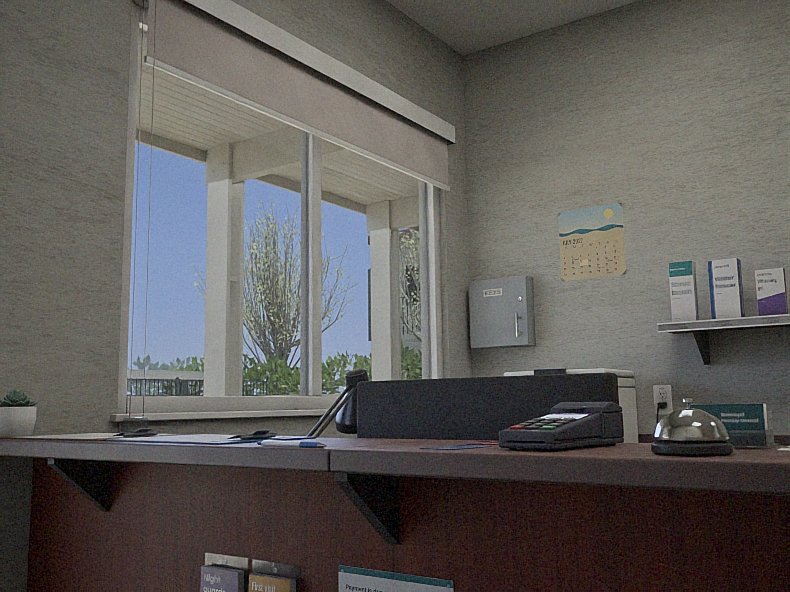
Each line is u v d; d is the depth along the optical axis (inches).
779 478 28.60
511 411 50.73
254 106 94.34
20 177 70.36
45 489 66.45
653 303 119.03
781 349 107.98
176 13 85.75
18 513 67.34
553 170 131.29
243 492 52.68
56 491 65.47
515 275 133.35
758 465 29.07
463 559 42.39
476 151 140.66
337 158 246.90
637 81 124.33
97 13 78.84
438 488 43.79
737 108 114.88
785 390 107.14
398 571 44.75
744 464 29.36
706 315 114.30
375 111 116.43
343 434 105.21
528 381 50.25
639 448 37.92
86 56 77.29
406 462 38.24
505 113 137.96
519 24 132.94
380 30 122.17
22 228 70.07
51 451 56.24
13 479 67.26
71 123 75.20
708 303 114.31
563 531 39.26
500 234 135.92
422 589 43.60
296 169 257.79
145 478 58.86
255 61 95.61
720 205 114.81
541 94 134.17
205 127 217.75
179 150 229.81
